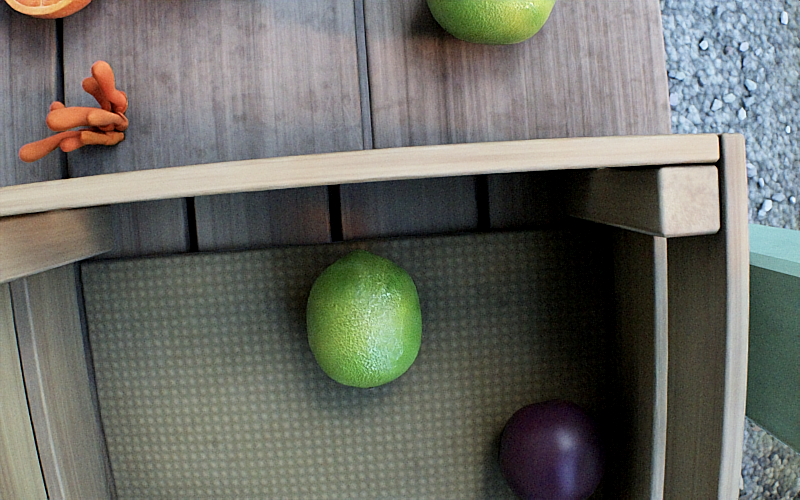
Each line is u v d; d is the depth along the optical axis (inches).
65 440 11.39
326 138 12.95
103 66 10.51
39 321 10.93
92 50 12.60
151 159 12.87
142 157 12.86
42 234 9.58
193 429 12.88
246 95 12.81
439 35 12.82
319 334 11.25
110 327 12.63
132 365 12.72
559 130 13.08
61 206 7.93
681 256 9.70
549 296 12.84
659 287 10.92
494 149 8.02
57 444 11.04
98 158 12.83
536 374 12.99
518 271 12.77
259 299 12.67
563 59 12.94
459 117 12.99
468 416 13.03
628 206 9.33
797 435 11.32
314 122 12.91
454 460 13.11
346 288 11.05
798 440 11.27
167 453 12.92
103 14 12.53
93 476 12.36
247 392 12.84
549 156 8.05
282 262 12.61
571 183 12.16
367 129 29.27
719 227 8.31
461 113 12.99
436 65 12.88
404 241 12.65
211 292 12.62
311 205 12.72
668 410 10.43
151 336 12.67
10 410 9.58
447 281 12.75
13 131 12.69
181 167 7.96
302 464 13.02
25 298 10.59
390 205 12.77
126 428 12.84
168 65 12.69
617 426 13.07
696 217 8.25
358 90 12.92
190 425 12.87
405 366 11.47
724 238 8.29
